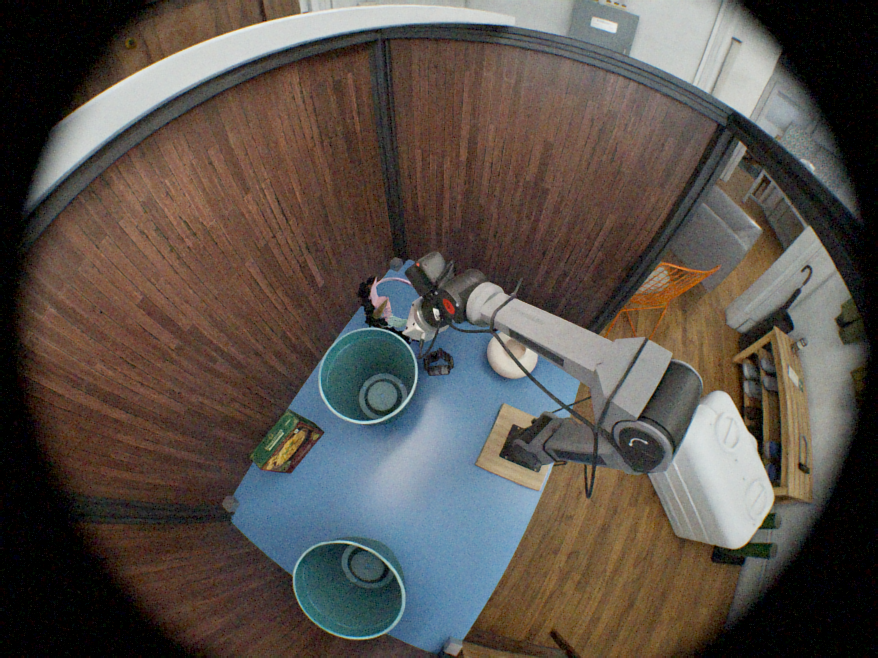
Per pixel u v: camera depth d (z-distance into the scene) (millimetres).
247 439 485
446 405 618
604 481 1111
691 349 1494
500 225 593
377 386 624
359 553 425
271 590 300
